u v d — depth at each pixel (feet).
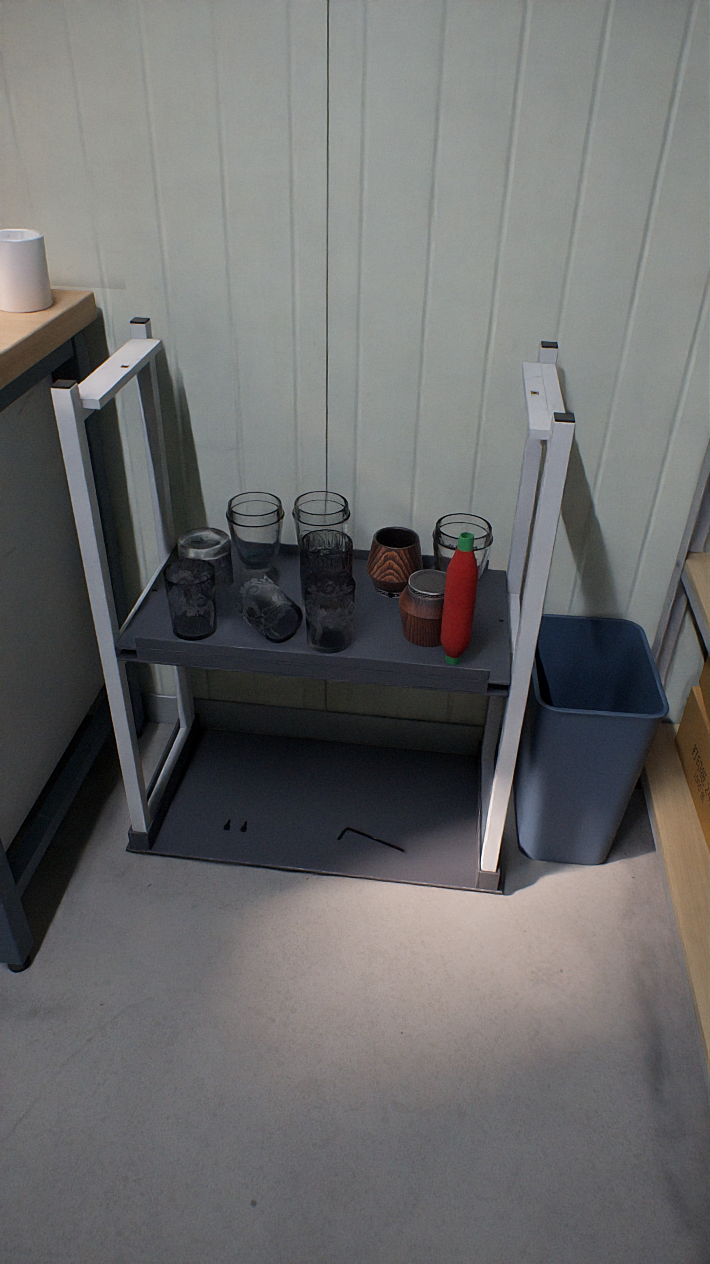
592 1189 3.489
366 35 3.470
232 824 4.960
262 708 5.574
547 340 4.061
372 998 4.154
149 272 4.108
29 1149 3.564
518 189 3.715
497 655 4.013
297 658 3.916
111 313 4.245
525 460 4.190
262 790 5.185
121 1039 3.958
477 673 3.839
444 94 3.551
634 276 3.857
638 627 4.724
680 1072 3.891
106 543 4.749
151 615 4.219
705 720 4.548
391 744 5.615
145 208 3.946
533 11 3.357
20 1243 3.290
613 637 4.832
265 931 4.447
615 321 3.975
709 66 3.388
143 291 4.163
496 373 4.179
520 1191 3.477
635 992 4.212
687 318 3.929
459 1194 3.463
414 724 5.492
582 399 4.200
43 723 4.457
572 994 4.195
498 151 3.643
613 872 4.812
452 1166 3.548
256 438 4.529
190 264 4.063
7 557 3.930
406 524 4.710
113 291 4.181
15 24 3.596
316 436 4.481
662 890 4.718
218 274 4.074
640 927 4.519
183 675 5.249
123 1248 3.284
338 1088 3.798
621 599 4.813
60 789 4.566
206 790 5.175
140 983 4.191
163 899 4.595
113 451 4.676
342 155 3.724
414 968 4.292
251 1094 3.768
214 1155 3.561
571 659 4.934
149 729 5.697
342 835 4.898
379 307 4.069
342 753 5.466
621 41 3.377
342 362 4.241
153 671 5.542
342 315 4.112
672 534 4.549
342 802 5.120
